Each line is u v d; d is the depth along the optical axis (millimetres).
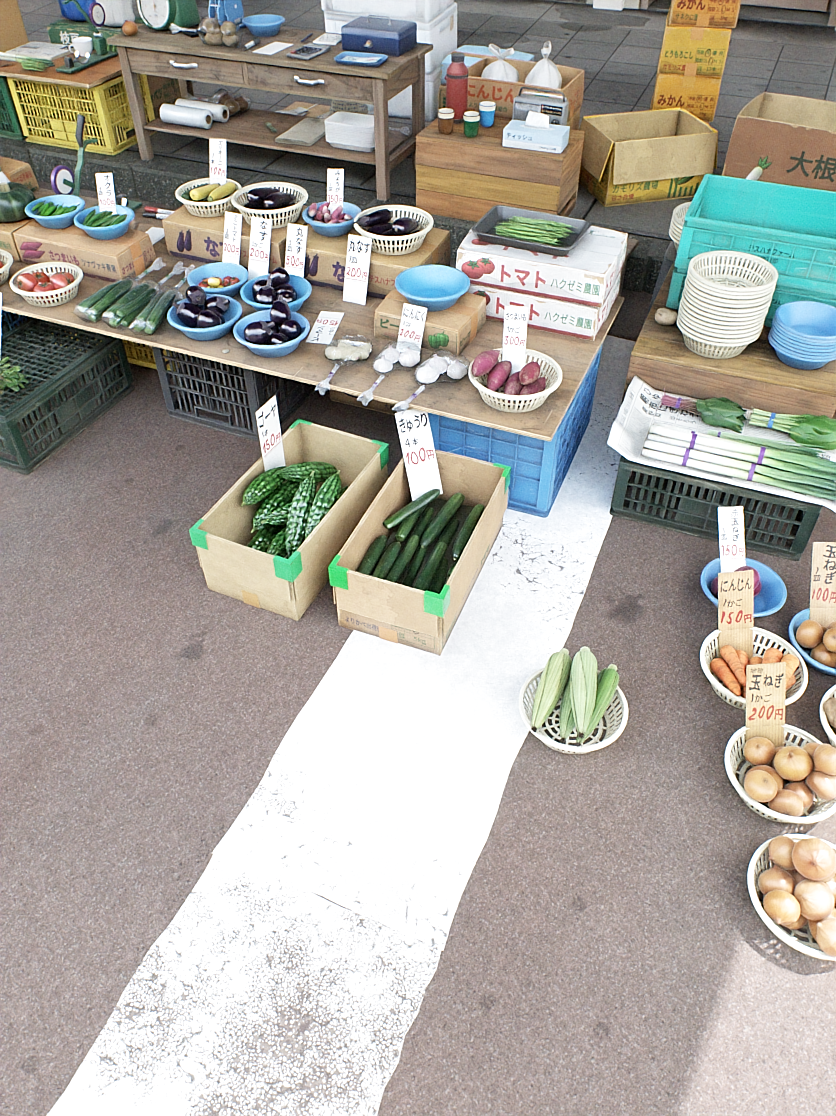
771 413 2379
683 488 2298
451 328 2321
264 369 2324
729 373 2433
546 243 2378
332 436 2387
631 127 3752
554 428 2128
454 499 2327
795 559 2300
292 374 2305
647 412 2447
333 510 2135
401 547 2255
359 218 2556
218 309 2450
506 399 2126
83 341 2847
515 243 2384
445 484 2370
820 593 2092
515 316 2238
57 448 2648
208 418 2725
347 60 3404
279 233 2666
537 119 3254
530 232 2384
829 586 2090
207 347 2405
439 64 4281
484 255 2387
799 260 2439
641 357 2506
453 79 3378
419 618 1990
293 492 2301
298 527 2164
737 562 2226
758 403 2457
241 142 3769
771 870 1602
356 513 2269
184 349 2397
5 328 2993
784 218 2708
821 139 3253
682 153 3537
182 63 3633
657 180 3606
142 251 2708
